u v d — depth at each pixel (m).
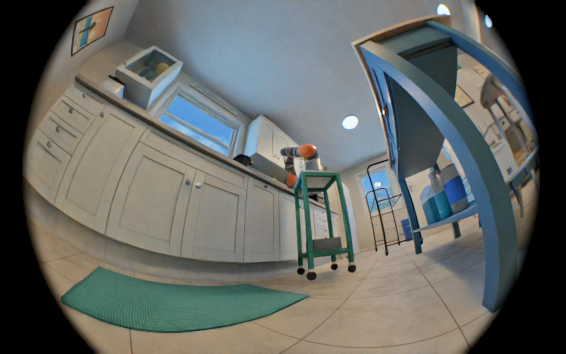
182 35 1.106
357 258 1.856
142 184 0.579
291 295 0.524
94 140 0.349
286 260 1.310
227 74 1.802
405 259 0.765
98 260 0.235
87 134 0.301
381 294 0.342
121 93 0.615
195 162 0.911
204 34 1.193
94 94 0.311
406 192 1.030
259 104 2.339
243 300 0.449
